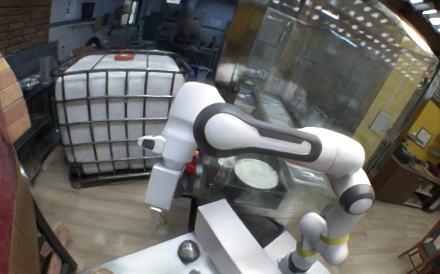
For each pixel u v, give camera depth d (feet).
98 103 3.793
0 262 0.563
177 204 6.202
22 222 1.081
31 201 1.518
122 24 9.171
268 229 3.992
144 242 4.852
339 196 1.754
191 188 3.106
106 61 3.993
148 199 1.318
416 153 11.361
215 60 19.171
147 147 1.250
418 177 10.151
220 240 2.088
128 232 4.839
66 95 3.072
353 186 1.620
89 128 4.068
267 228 3.961
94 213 4.712
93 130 4.186
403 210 12.028
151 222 1.412
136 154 5.508
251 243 2.202
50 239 2.387
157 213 1.361
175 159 1.300
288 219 3.848
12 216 0.903
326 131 1.457
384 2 4.918
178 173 1.346
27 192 1.439
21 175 1.334
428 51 1.615
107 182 5.643
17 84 1.115
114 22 8.675
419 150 11.195
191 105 1.199
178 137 1.251
